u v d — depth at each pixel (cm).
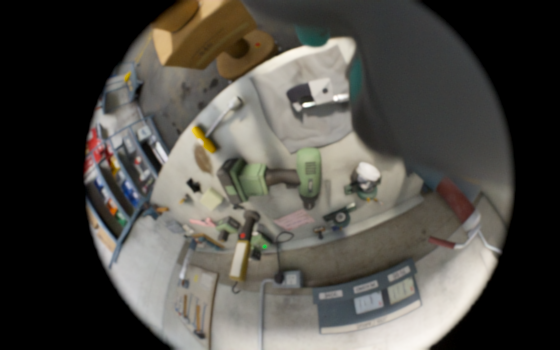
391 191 41.4
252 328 23.7
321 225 51.8
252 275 52.4
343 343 11.8
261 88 21.0
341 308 26.4
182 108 82.3
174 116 84.7
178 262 78.2
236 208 43.7
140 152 55.8
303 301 34.3
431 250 24.1
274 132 27.4
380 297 22.7
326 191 39.3
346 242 50.4
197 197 40.3
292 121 26.1
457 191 13.4
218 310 32.2
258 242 51.2
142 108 55.3
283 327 24.2
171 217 54.2
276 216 46.6
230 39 23.0
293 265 51.3
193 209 45.6
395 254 34.0
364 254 41.7
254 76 19.0
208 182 35.7
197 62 23.6
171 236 92.5
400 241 36.8
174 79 56.8
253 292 43.0
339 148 30.5
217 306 34.8
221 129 25.8
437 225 29.0
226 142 28.1
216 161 31.2
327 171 34.7
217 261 67.9
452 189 15.1
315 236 58.0
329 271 42.5
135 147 49.5
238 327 23.3
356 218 50.5
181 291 40.9
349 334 14.9
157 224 77.9
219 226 43.9
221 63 50.4
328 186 38.1
